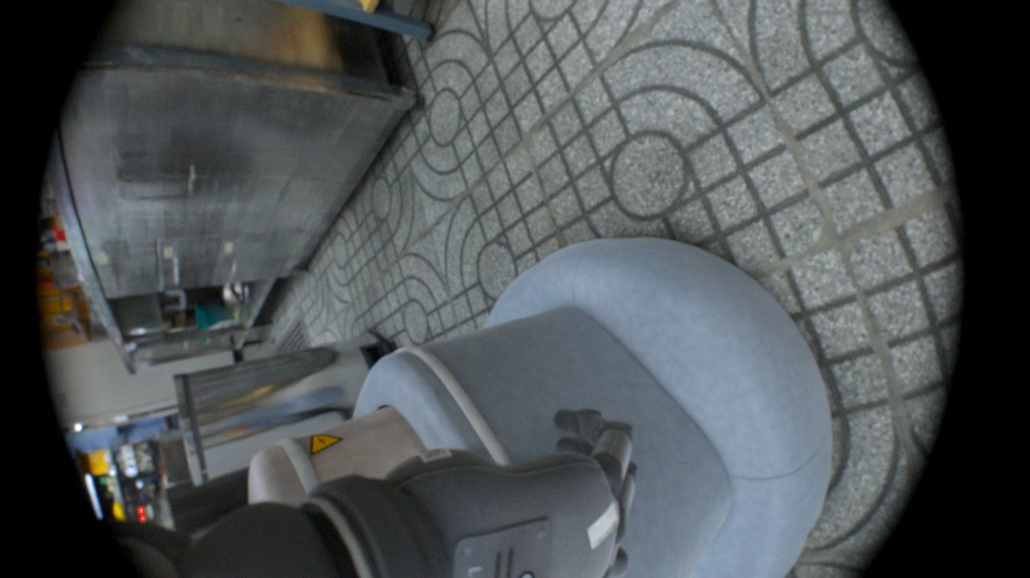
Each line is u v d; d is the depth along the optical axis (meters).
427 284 1.135
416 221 1.144
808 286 0.490
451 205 1.018
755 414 0.397
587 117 0.708
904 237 0.406
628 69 0.641
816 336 0.487
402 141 1.156
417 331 1.200
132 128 0.719
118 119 0.681
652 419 0.414
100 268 1.113
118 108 0.659
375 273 1.361
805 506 0.387
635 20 0.621
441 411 0.324
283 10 0.865
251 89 0.770
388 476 0.142
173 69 0.659
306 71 0.844
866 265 0.439
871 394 0.442
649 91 0.620
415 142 1.108
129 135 0.731
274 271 1.670
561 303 0.562
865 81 0.415
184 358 2.477
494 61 0.858
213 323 2.486
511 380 0.378
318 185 1.194
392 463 0.313
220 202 1.080
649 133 0.629
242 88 0.758
